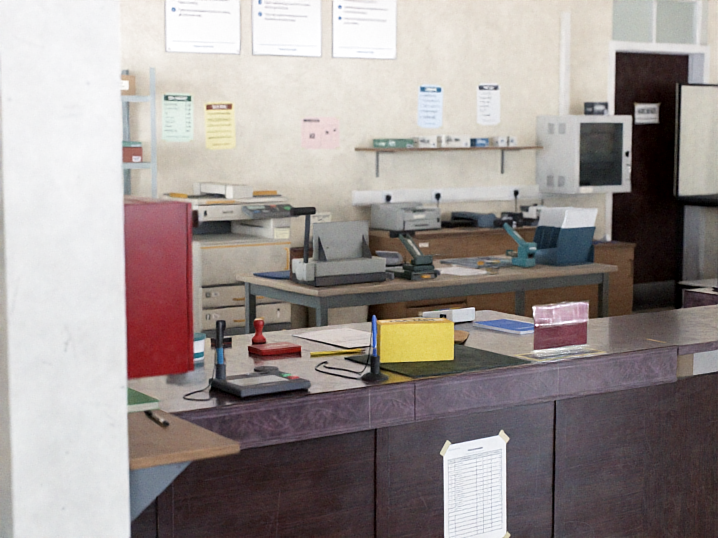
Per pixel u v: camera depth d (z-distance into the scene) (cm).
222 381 305.3
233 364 338.8
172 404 290.6
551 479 362.2
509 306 882.5
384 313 855.0
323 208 865.1
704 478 411.5
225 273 749.9
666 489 402.3
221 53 812.0
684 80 1064.4
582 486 369.1
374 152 883.4
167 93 795.2
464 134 924.5
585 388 349.8
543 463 360.0
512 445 353.0
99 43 222.8
